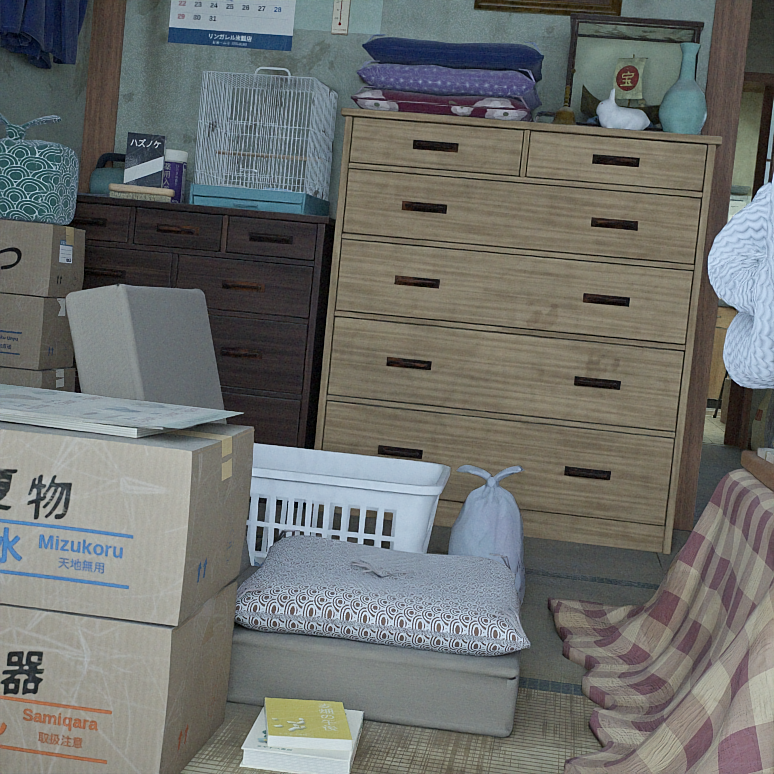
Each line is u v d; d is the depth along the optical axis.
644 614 2.238
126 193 3.583
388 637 1.821
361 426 3.466
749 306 0.449
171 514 1.451
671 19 3.465
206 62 3.939
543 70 3.799
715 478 5.180
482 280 3.401
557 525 3.418
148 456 1.451
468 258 3.403
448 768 1.668
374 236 3.435
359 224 3.439
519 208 3.378
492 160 3.381
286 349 3.505
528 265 3.382
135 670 1.464
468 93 3.416
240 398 3.530
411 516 2.345
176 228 3.496
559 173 3.359
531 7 3.773
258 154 3.739
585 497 3.392
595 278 3.360
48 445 1.465
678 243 3.326
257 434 3.528
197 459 1.468
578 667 2.206
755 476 2.084
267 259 3.499
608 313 3.360
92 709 1.471
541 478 3.406
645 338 3.350
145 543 1.455
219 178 3.600
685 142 3.314
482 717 1.798
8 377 3.036
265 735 1.654
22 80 3.535
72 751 1.478
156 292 1.974
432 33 3.839
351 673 1.813
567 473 3.394
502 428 3.413
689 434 3.782
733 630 1.741
